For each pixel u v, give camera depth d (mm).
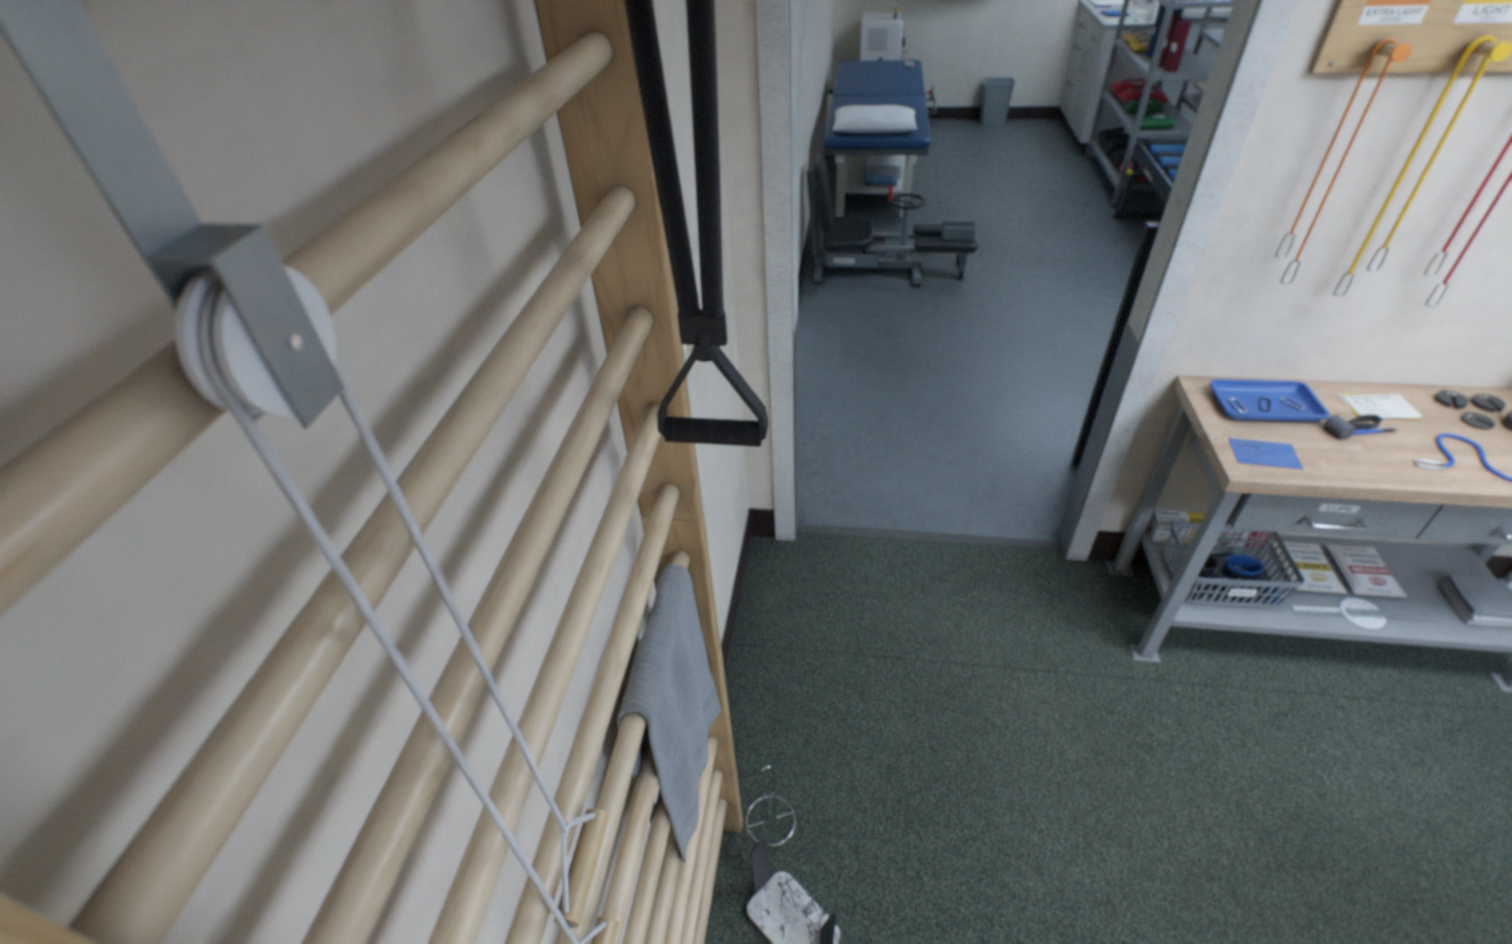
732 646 2496
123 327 383
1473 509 1827
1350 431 1911
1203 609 2285
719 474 2127
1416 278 1904
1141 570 2669
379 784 622
